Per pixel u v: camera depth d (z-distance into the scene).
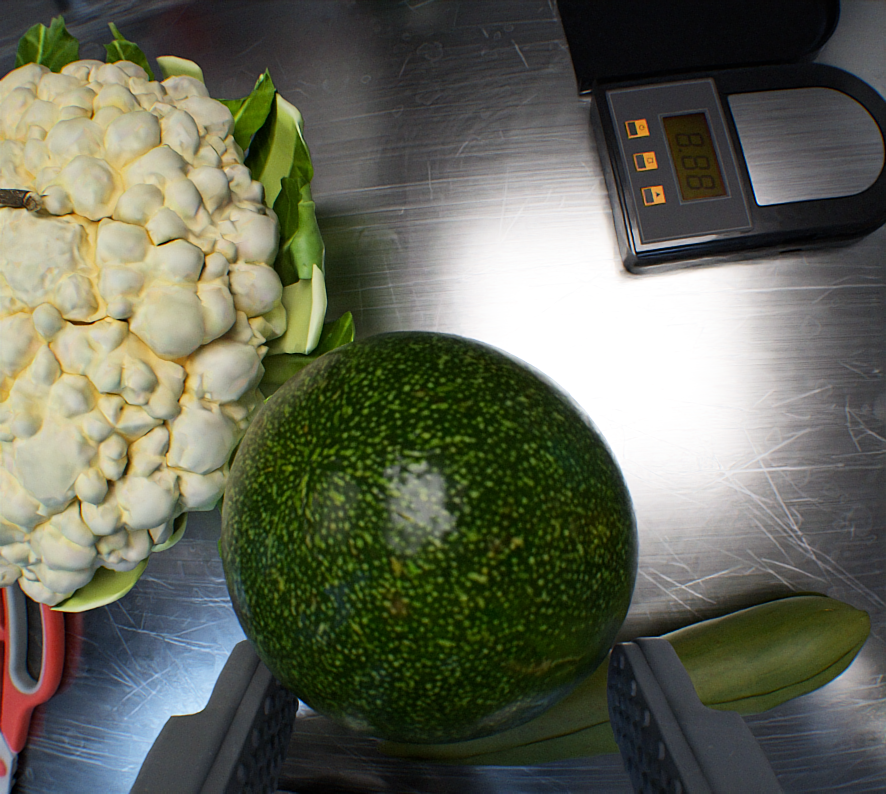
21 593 0.256
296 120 0.181
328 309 0.243
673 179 0.207
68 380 0.142
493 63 0.238
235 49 0.259
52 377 0.140
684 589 0.216
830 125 0.198
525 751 0.192
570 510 0.082
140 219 0.146
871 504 0.205
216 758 0.083
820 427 0.211
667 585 0.217
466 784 0.224
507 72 0.237
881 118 0.194
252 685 0.102
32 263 0.135
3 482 0.145
